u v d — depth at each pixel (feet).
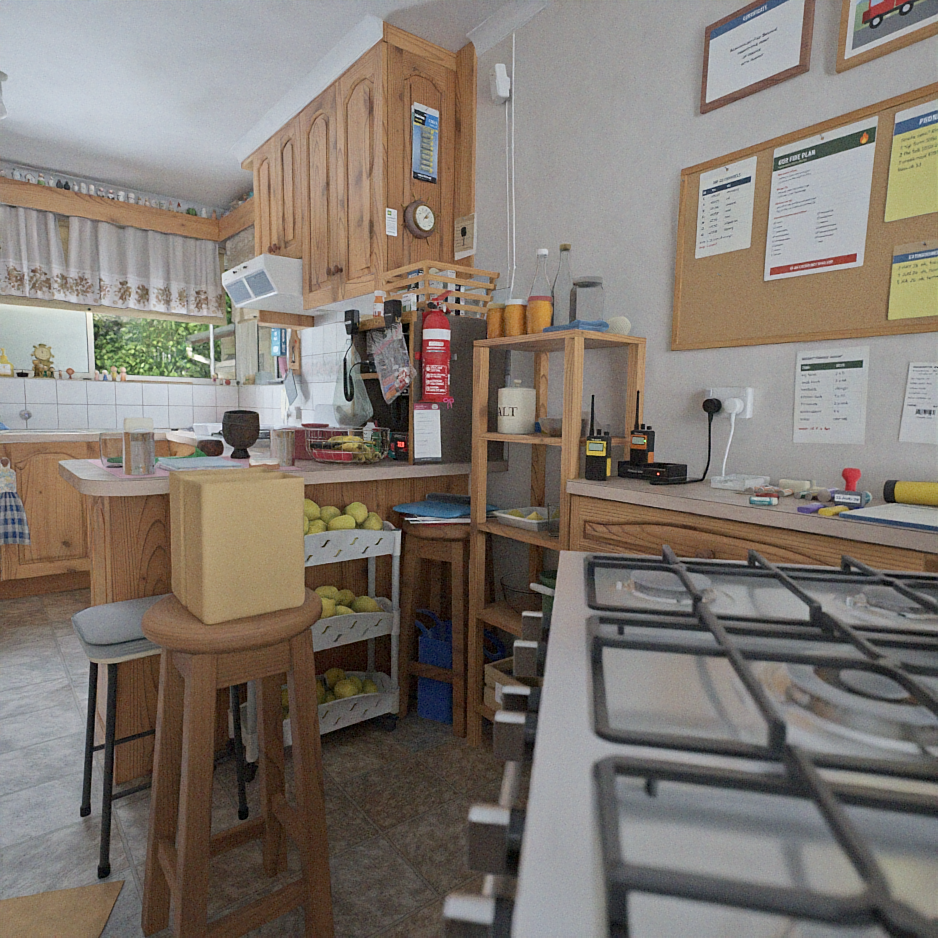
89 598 11.431
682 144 5.581
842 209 4.566
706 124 5.399
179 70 8.587
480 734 6.695
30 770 6.216
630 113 5.998
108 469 5.855
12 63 8.625
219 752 6.503
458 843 5.217
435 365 6.492
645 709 1.715
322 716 6.332
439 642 7.062
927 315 4.193
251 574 3.802
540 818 1.188
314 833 4.153
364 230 7.894
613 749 1.427
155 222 13.436
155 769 4.267
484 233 7.747
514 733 2.047
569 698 1.667
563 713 1.586
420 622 7.403
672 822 1.259
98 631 4.875
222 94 9.190
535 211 7.037
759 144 5.003
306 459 7.166
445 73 7.893
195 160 11.700
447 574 8.117
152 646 4.875
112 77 8.850
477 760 6.402
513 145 7.260
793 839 1.224
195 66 8.470
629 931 0.930
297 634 3.926
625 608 2.375
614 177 6.168
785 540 3.882
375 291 7.376
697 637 2.256
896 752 1.515
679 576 2.644
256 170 10.666
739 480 4.721
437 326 6.457
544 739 1.462
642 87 5.885
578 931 0.943
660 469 5.180
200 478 3.916
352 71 7.941
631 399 5.870
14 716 7.245
